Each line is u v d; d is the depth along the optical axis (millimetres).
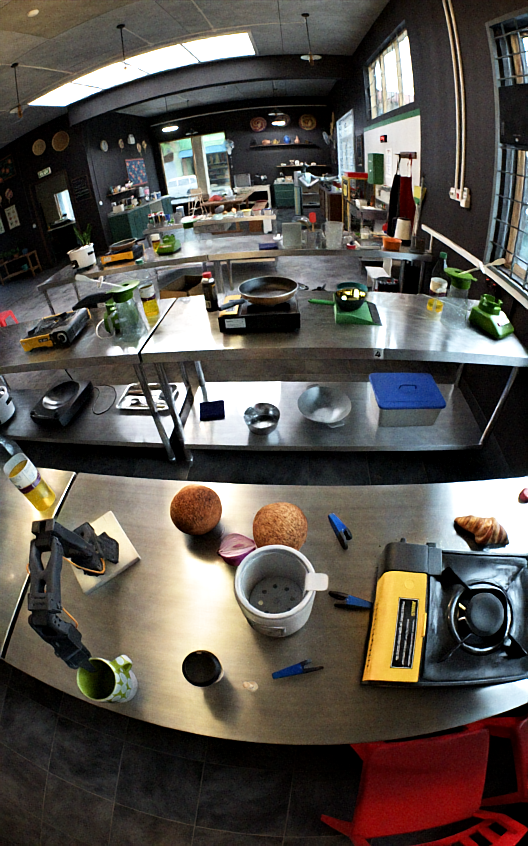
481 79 903
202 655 442
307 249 2334
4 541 720
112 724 879
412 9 1005
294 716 422
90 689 414
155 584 643
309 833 481
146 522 763
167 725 414
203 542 715
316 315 1466
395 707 401
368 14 1623
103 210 6249
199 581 645
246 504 782
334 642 522
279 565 555
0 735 699
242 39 2624
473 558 518
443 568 521
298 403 1825
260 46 2961
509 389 1284
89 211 6067
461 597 499
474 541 621
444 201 2016
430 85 1509
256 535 628
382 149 3244
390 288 2838
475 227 1658
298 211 6330
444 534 652
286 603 548
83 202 5906
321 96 6531
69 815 456
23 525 762
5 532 743
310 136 7523
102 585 640
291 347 1278
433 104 1612
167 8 1488
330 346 1260
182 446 1798
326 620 558
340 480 1747
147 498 817
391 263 3137
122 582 647
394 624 452
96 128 5132
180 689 472
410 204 2692
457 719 346
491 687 371
